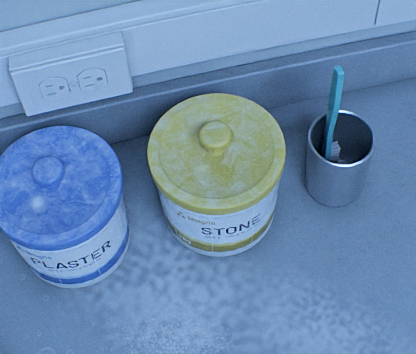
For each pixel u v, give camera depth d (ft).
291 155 2.877
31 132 2.485
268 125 2.464
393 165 2.837
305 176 2.774
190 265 2.649
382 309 2.533
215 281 2.614
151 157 2.414
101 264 2.521
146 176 2.850
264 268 2.633
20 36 2.340
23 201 2.352
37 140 2.472
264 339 2.495
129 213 2.768
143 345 2.498
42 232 2.291
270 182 2.350
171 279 2.623
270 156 2.408
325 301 2.558
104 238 2.408
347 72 2.911
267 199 2.436
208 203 2.318
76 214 2.321
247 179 2.366
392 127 2.930
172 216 2.522
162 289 2.604
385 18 2.632
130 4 2.392
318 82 2.921
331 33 2.650
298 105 3.001
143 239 2.710
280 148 2.415
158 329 2.526
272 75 2.814
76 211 2.327
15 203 2.349
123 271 2.645
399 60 2.924
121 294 2.599
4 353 2.492
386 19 2.638
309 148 2.556
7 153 2.444
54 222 2.308
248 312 2.548
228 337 2.503
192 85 2.761
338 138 2.732
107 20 2.358
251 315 2.542
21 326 2.544
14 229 2.292
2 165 2.419
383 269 2.612
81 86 2.421
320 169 2.561
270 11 2.464
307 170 2.686
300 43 2.797
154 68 2.567
